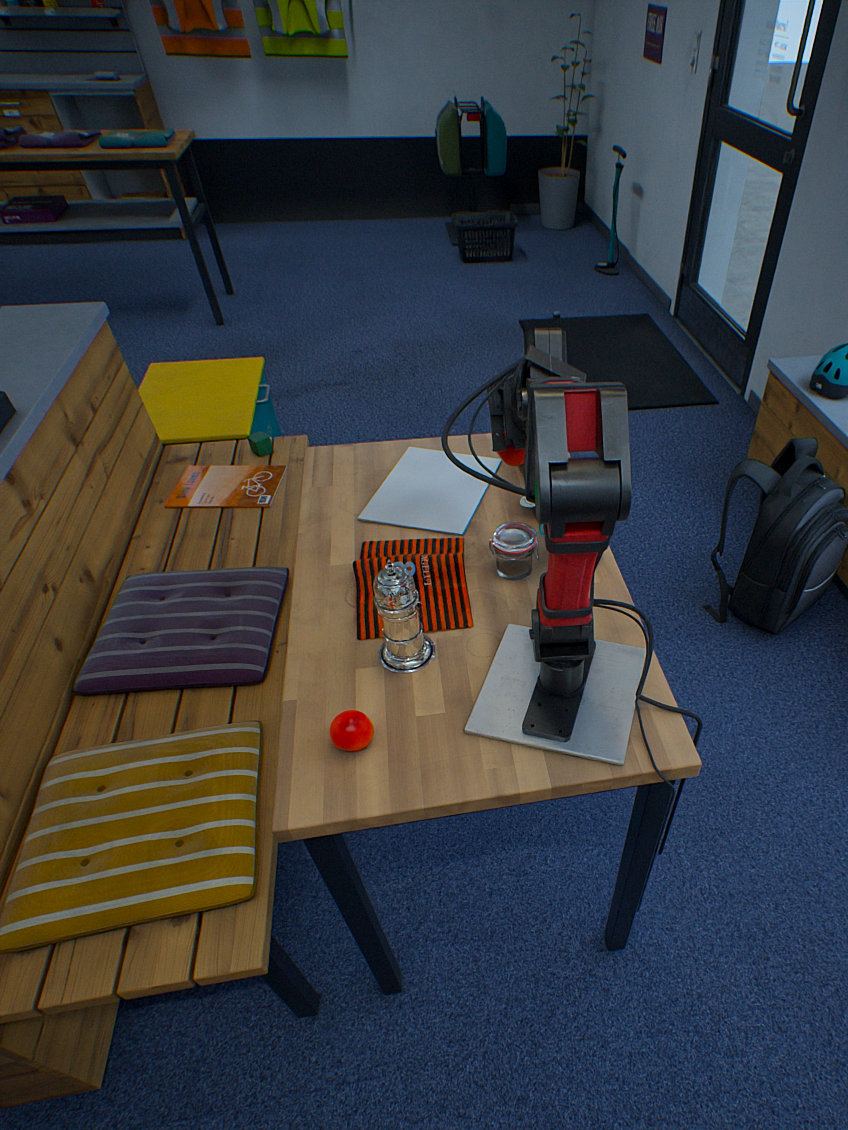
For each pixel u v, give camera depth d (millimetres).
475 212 4584
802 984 1418
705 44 3188
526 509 1291
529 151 5146
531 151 5148
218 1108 1248
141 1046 1316
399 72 4674
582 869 1586
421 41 4580
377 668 1001
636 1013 1373
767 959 1452
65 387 1474
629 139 4308
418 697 964
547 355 845
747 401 3253
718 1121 1249
